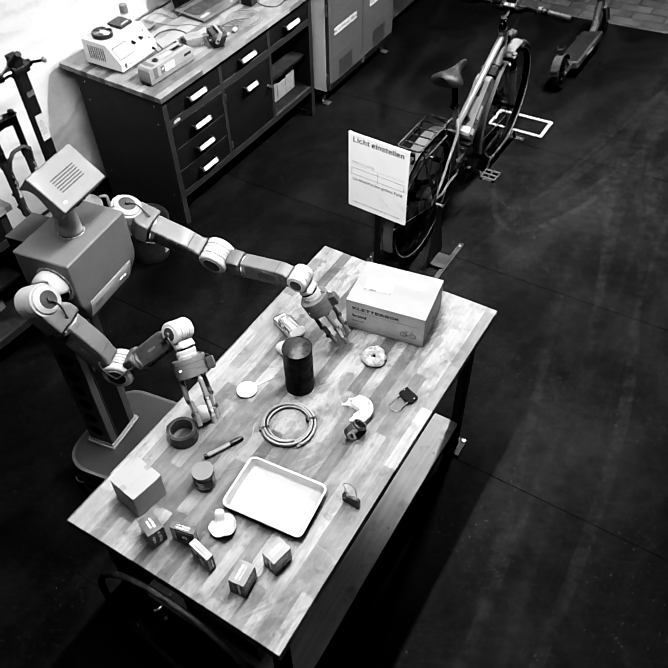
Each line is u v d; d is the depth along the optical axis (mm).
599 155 4857
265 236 4396
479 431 3395
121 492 2163
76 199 2095
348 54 5332
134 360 2285
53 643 2804
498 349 3736
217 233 4424
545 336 3789
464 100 5378
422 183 4100
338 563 2104
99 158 4718
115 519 2199
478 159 4747
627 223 4382
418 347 2635
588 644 2755
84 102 4246
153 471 2186
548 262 4173
